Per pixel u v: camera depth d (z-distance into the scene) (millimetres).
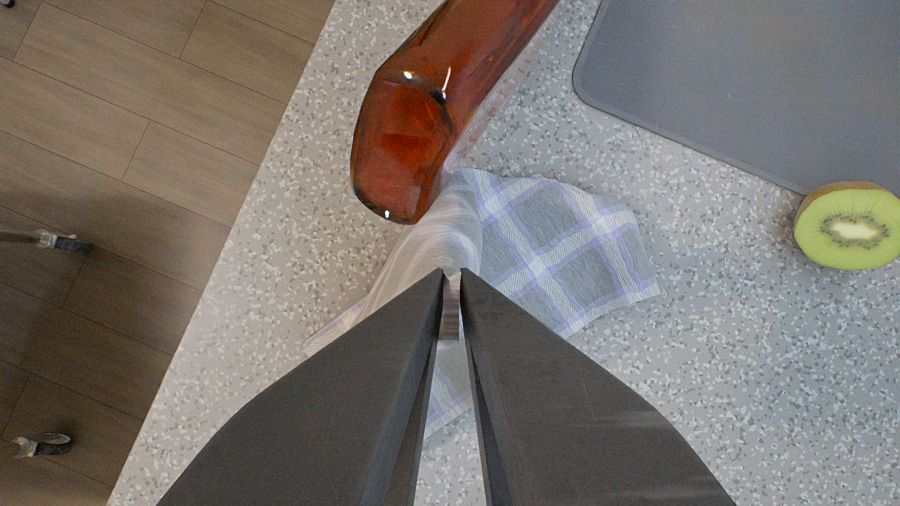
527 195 349
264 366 354
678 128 367
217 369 353
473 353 105
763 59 371
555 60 370
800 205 350
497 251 352
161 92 1281
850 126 369
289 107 365
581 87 367
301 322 356
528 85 369
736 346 361
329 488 58
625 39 370
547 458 62
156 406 351
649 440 65
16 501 1219
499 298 106
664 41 370
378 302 193
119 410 1235
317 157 363
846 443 359
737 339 361
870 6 375
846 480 357
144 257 1257
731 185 368
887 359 363
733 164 366
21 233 1097
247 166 1275
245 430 67
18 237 1088
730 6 373
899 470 358
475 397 107
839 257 344
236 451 63
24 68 1278
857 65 372
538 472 60
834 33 373
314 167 363
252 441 65
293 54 1293
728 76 370
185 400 352
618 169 367
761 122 368
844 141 369
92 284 1251
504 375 79
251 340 355
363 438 66
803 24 373
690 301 362
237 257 358
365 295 358
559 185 346
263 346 355
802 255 366
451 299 115
